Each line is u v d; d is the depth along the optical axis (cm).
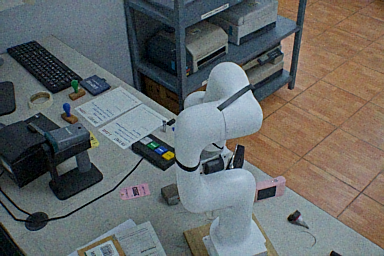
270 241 119.6
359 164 269.6
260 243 110.1
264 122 301.8
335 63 357.5
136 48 257.4
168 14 224.2
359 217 239.0
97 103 170.6
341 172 264.8
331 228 124.3
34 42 204.8
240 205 100.7
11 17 201.3
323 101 318.9
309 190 254.3
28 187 138.0
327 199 249.0
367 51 371.1
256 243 110.2
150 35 267.1
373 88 330.2
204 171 119.8
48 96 173.4
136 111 166.4
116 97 173.4
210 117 84.6
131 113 165.5
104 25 239.8
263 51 301.7
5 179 140.8
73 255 117.9
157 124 160.3
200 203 96.2
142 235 122.3
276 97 323.5
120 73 263.6
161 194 134.4
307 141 286.3
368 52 369.8
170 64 249.8
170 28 262.9
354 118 303.5
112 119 163.2
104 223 126.9
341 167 267.9
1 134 138.0
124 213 129.5
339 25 407.2
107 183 138.8
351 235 122.4
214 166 117.5
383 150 278.8
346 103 316.6
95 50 243.0
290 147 282.2
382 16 419.8
